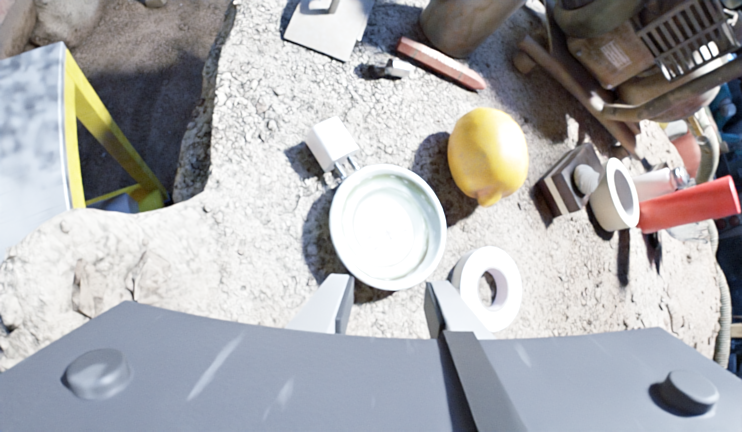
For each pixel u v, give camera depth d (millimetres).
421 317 237
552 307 310
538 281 308
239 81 217
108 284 112
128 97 936
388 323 223
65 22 715
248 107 215
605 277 378
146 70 988
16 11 493
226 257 184
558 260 333
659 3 249
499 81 369
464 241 274
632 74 391
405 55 297
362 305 218
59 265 84
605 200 372
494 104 350
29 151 226
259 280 190
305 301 201
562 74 387
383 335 219
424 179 271
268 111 222
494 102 351
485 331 73
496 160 229
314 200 221
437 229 240
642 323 404
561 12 378
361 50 278
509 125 238
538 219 333
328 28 250
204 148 247
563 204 327
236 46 221
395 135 269
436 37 316
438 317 83
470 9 270
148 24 1020
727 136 1627
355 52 274
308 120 236
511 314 259
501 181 235
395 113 276
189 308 159
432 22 307
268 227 202
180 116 1024
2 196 201
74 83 304
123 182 876
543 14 531
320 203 223
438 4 290
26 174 221
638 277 435
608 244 401
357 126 254
